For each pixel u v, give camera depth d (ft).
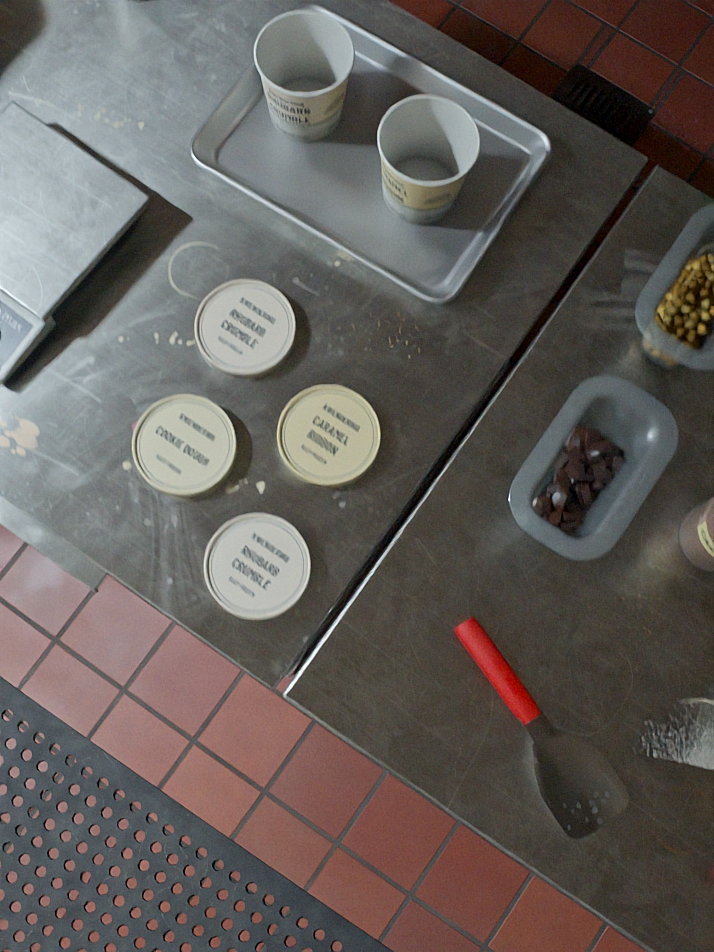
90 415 3.341
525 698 3.095
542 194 3.561
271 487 3.300
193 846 5.856
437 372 3.401
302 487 3.302
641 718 3.156
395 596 3.228
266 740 6.019
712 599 3.247
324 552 3.255
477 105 3.568
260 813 5.924
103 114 3.596
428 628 3.207
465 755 3.120
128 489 3.288
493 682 3.121
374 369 3.399
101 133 3.578
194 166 3.556
